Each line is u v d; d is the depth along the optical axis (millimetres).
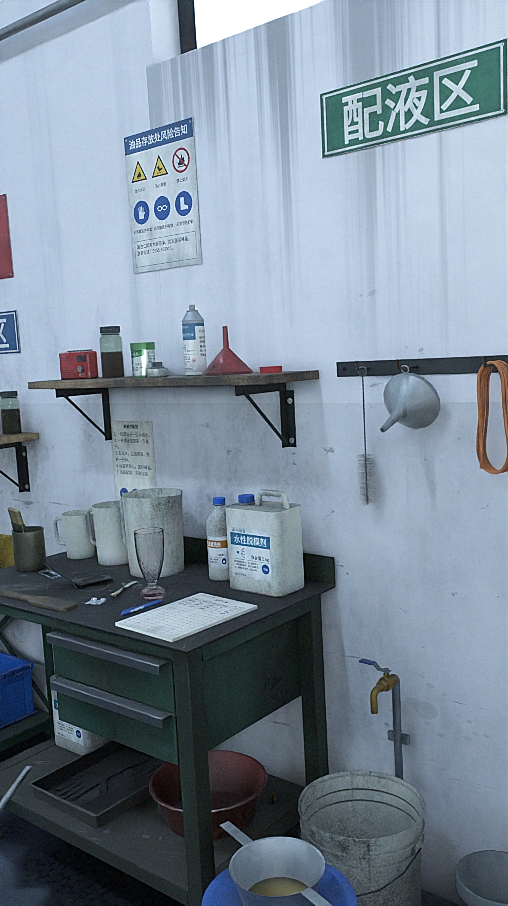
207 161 2426
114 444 2851
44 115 2859
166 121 2508
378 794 2193
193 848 1976
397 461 2150
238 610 2109
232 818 2193
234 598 2240
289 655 2299
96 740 2704
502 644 2031
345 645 2334
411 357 2086
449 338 2015
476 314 1963
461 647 2103
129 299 2711
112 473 2879
